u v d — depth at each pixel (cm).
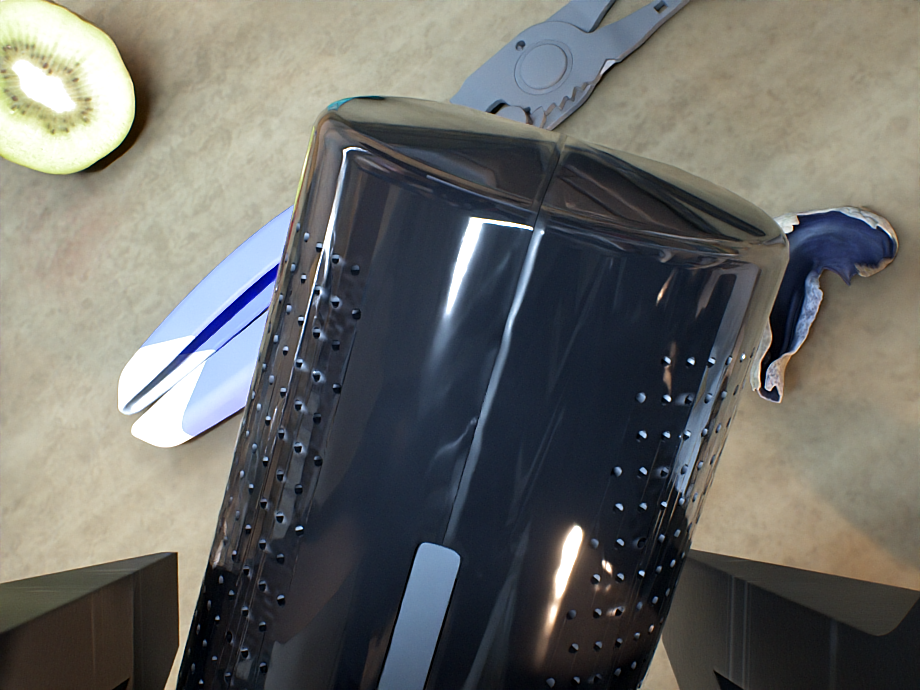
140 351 47.9
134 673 14.7
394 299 12.4
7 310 53.2
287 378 13.3
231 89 51.8
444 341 12.3
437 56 48.4
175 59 53.3
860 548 38.1
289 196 49.3
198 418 46.4
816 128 42.0
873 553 38.0
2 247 54.2
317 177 13.1
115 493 48.7
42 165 51.8
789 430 39.8
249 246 47.3
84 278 52.1
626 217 12.4
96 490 49.1
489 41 47.7
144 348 47.8
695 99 43.9
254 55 51.8
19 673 11.7
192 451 47.9
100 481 49.2
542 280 12.0
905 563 37.6
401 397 12.5
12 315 53.0
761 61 43.4
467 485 12.5
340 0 50.9
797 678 12.5
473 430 12.4
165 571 15.7
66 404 50.7
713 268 12.4
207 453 47.7
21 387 51.8
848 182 41.2
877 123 41.3
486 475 12.5
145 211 51.8
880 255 40.1
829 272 40.6
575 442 12.5
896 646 10.6
